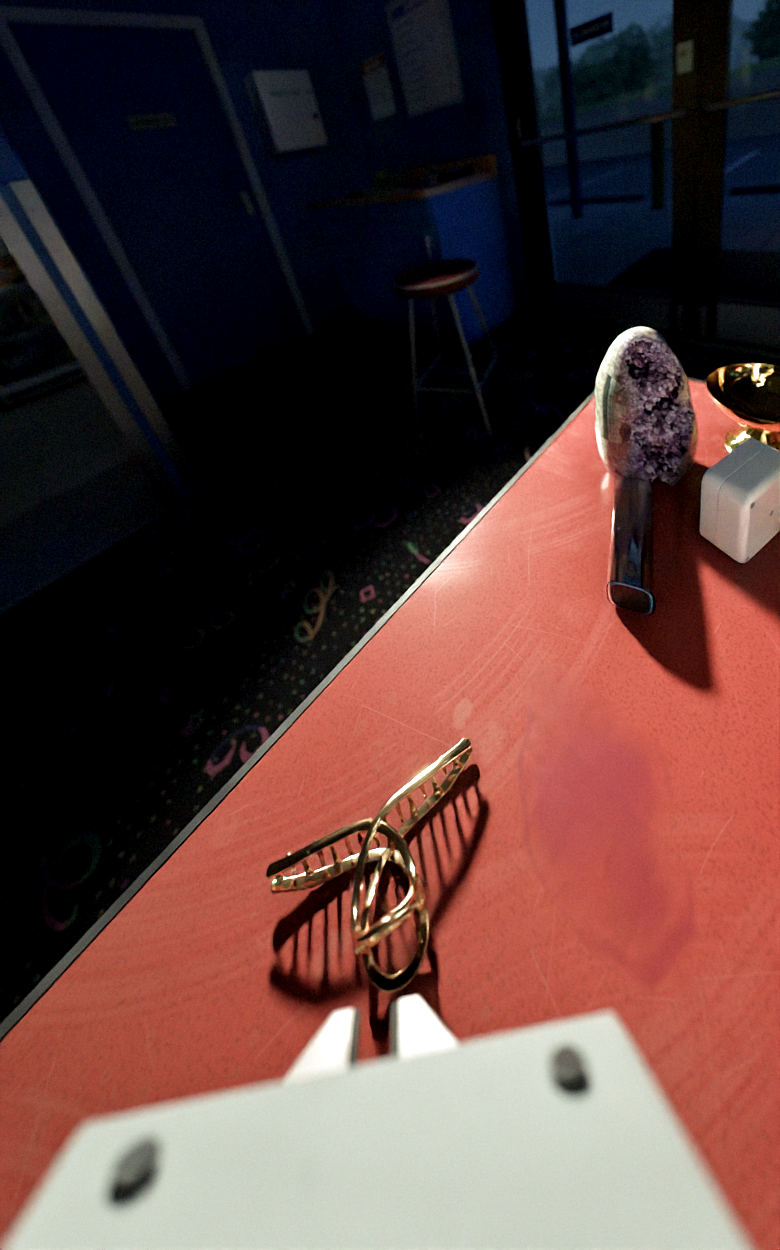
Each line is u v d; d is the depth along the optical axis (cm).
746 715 21.5
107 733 89.9
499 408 171.7
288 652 98.1
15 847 75.8
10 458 215.3
